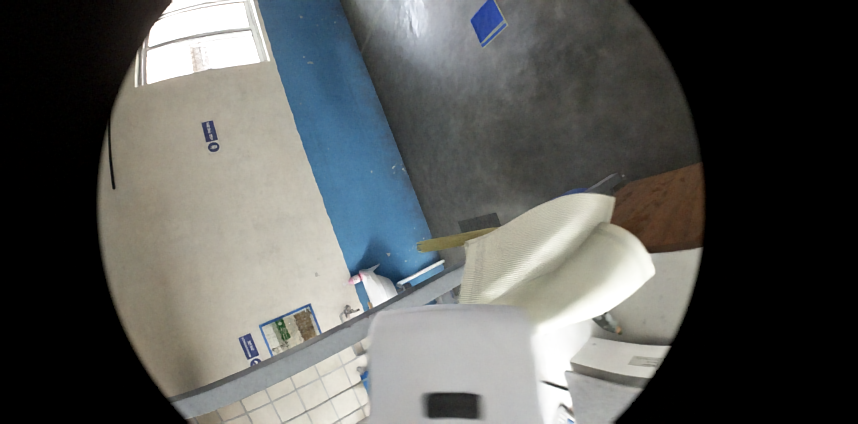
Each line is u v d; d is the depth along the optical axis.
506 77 1.420
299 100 2.382
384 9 2.154
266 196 2.114
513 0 1.220
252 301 1.923
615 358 0.352
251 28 2.429
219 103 2.090
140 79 1.917
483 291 0.272
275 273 2.030
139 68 1.918
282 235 2.106
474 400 0.086
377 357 0.098
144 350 1.526
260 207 2.080
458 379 0.090
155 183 1.791
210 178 1.965
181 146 1.914
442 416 0.087
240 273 1.928
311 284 2.121
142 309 1.592
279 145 2.234
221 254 1.900
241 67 2.218
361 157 2.518
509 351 0.089
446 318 0.098
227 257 1.913
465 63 1.632
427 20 1.780
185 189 1.876
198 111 2.010
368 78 2.726
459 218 2.184
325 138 2.412
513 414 0.083
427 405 0.089
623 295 0.284
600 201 0.331
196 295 1.774
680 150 0.834
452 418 0.087
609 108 1.031
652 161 0.945
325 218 2.270
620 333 0.378
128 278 1.590
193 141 1.958
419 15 1.829
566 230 0.303
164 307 1.665
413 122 2.327
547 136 1.328
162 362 1.568
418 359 0.094
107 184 1.619
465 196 2.035
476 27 1.462
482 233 0.879
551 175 1.377
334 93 2.536
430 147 2.227
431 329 0.097
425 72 1.984
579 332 0.462
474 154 1.819
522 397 0.084
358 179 2.461
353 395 2.064
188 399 0.375
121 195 1.664
